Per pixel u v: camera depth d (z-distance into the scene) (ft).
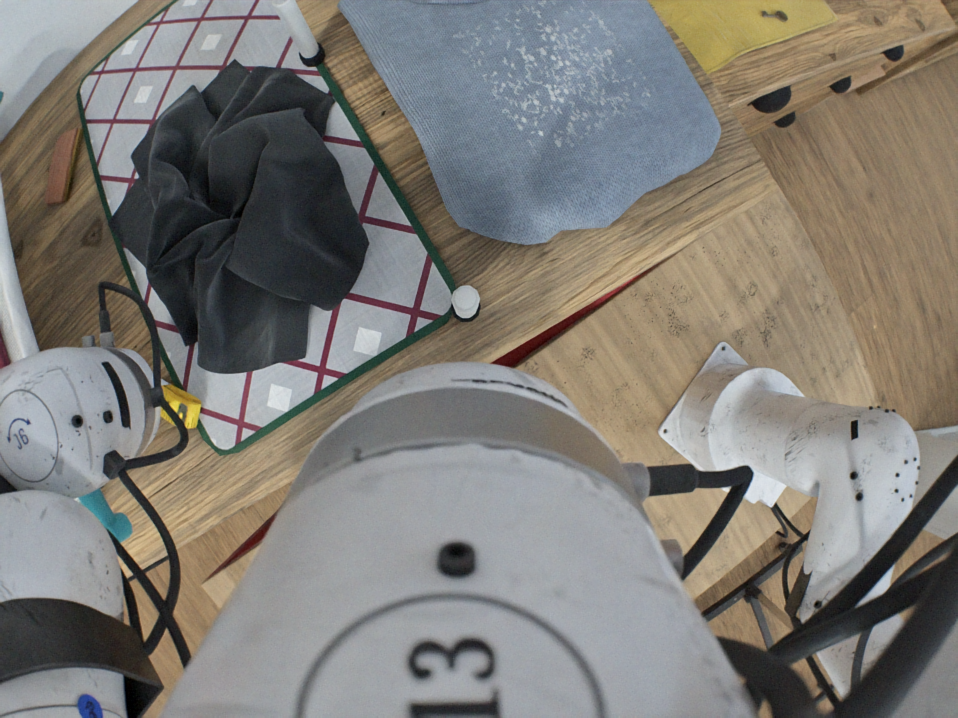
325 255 1.139
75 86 1.094
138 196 1.129
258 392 1.184
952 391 4.339
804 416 1.071
